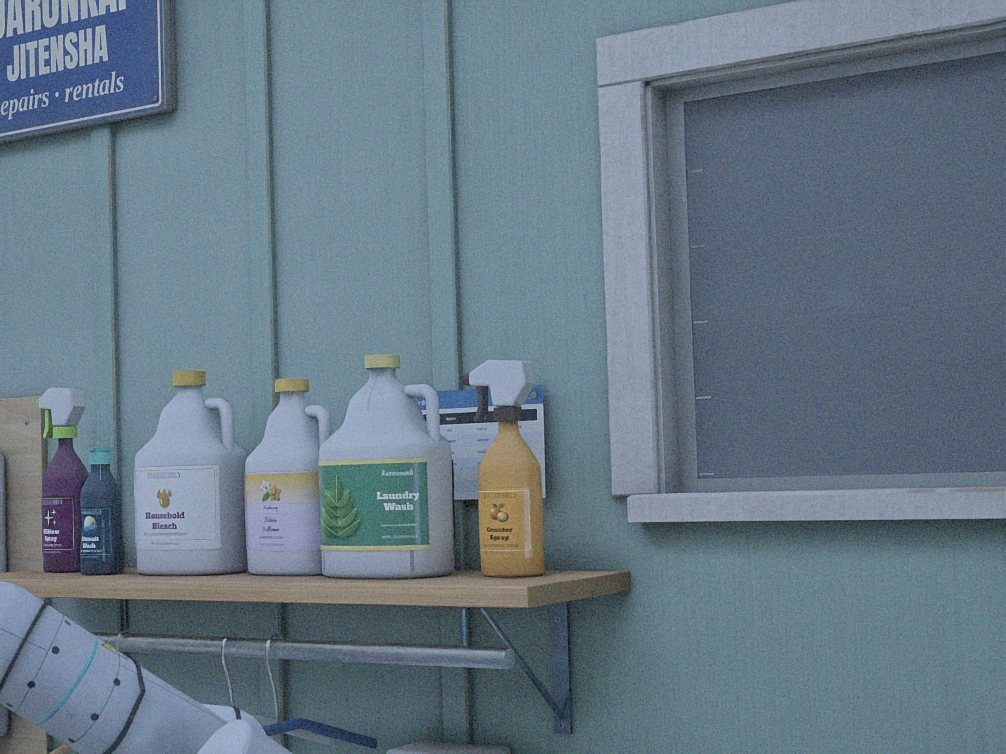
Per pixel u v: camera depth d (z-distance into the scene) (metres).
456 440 2.139
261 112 2.331
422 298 2.190
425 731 2.170
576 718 2.050
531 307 2.100
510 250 2.119
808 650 1.891
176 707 1.690
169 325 2.430
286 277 2.314
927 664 1.818
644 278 2.002
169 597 2.093
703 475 2.013
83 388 2.521
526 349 2.102
